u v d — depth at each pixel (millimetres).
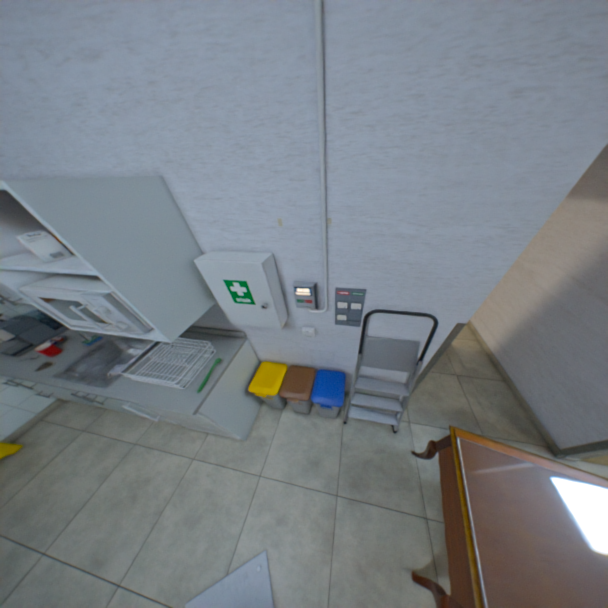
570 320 1409
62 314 844
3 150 759
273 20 430
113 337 1468
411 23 402
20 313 1605
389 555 1080
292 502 1268
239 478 1378
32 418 1721
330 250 809
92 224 541
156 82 538
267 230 796
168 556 1106
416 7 389
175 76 523
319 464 1427
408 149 541
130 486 1364
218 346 1353
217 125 581
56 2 469
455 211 627
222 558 1093
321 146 557
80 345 1412
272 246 846
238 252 884
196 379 1140
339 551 1098
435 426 1606
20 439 1642
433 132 509
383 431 1590
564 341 1434
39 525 1225
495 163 529
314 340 1313
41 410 1769
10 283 737
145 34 479
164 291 768
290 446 1527
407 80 456
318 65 452
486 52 410
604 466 1358
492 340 2147
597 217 1309
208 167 668
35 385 1481
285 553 1099
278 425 1657
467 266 750
